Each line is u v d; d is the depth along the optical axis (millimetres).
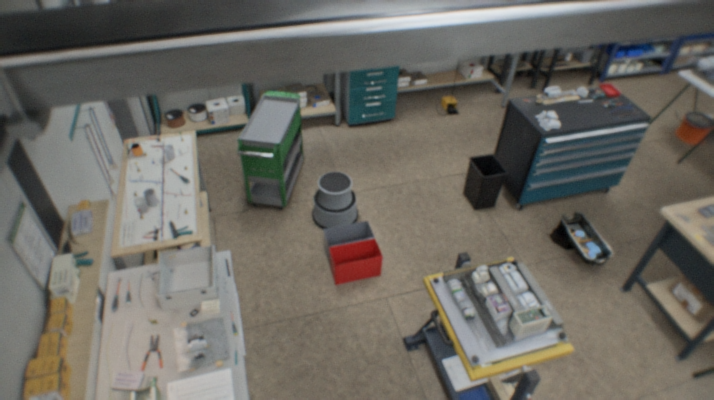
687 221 3169
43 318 1838
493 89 6074
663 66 6425
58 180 2238
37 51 700
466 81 5818
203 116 5178
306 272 3862
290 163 4296
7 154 1727
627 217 4415
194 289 2498
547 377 3242
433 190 4628
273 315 3559
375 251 3893
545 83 6014
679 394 3159
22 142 1918
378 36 687
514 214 4410
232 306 2580
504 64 5737
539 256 4042
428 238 4166
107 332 2440
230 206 4399
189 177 3380
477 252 4060
